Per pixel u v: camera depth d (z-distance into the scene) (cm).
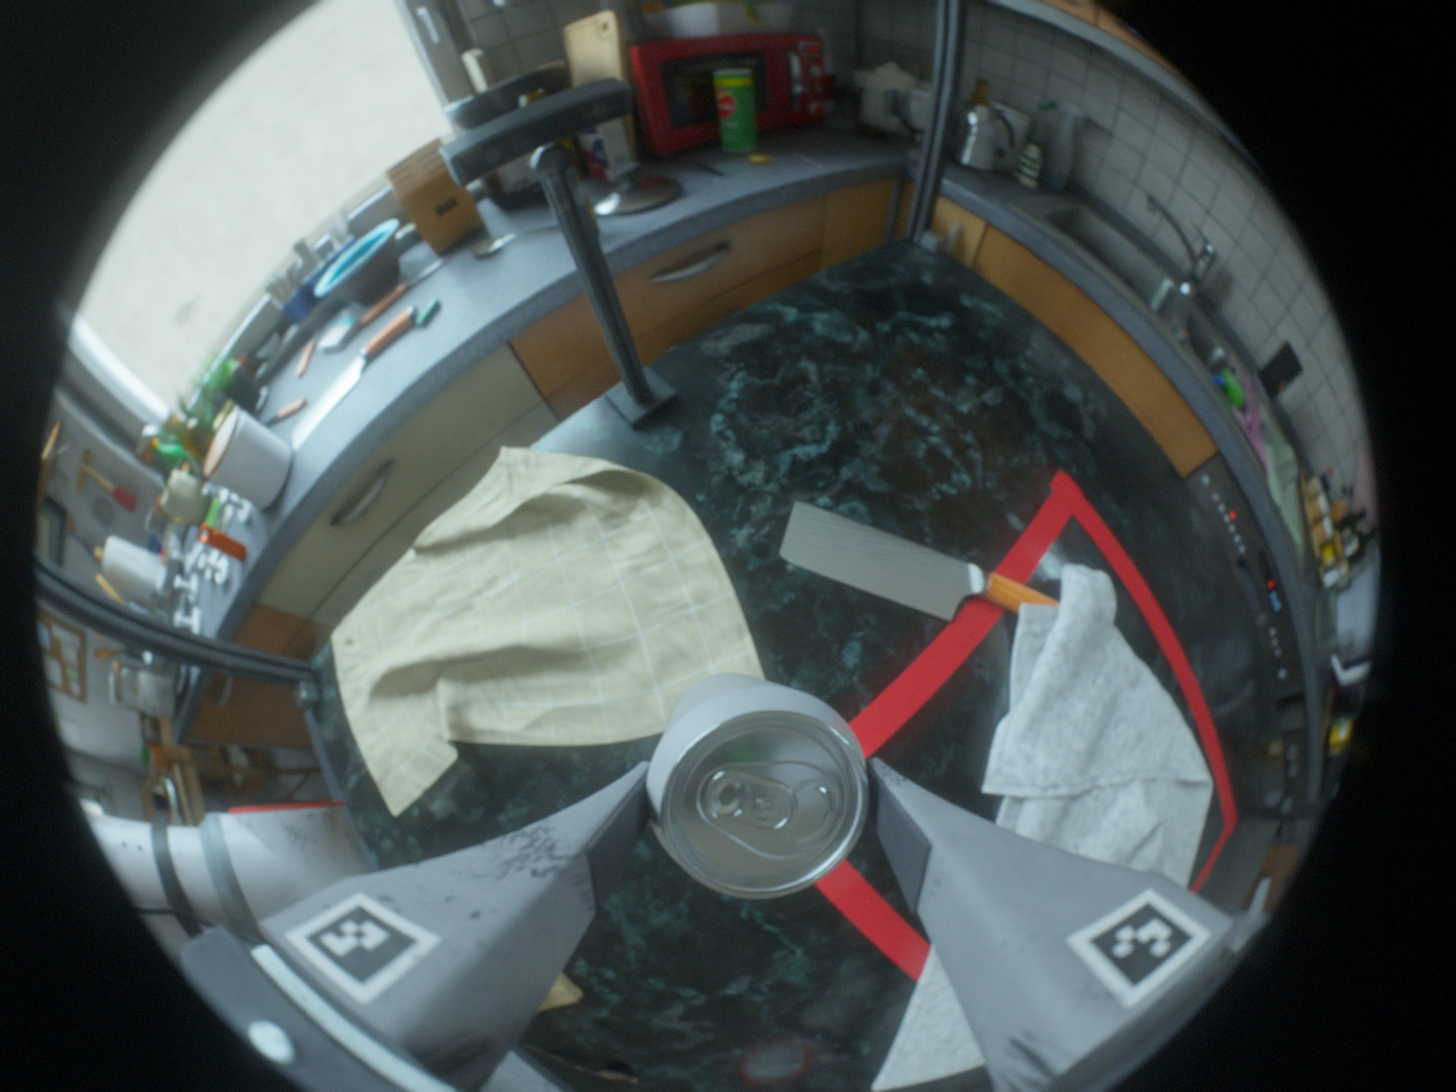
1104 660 27.2
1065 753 25.4
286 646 52.4
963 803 27.7
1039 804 24.3
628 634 35.7
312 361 51.3
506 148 14.9
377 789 32.8
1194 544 30.2
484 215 57.7
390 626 38.9
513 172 46.0
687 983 24.4
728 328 46.7
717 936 26.2
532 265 45.8
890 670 32.6
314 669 38.5
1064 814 24.1
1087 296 42.3
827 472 39.0
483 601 38.5
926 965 21.9
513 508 38.7
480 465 61.1
